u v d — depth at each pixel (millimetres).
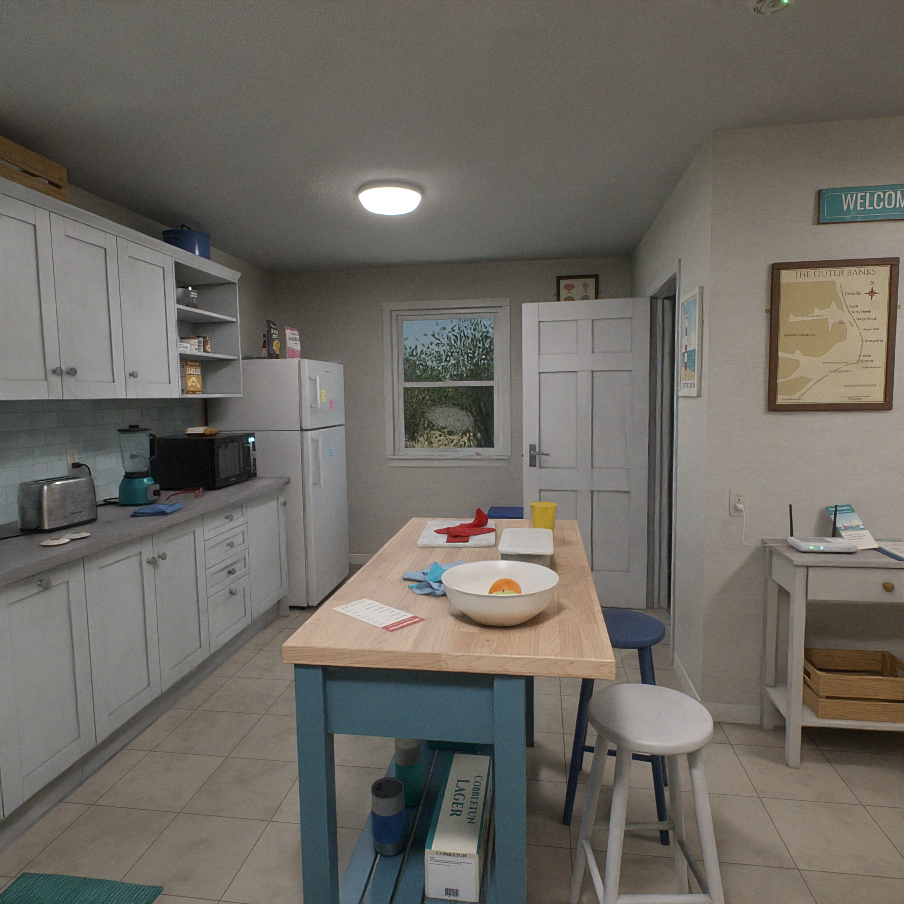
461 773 1755
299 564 4052
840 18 1719
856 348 2428
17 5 1604
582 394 3969
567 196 3241
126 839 1994
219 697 2930
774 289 2446
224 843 1969
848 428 2471
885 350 2414
